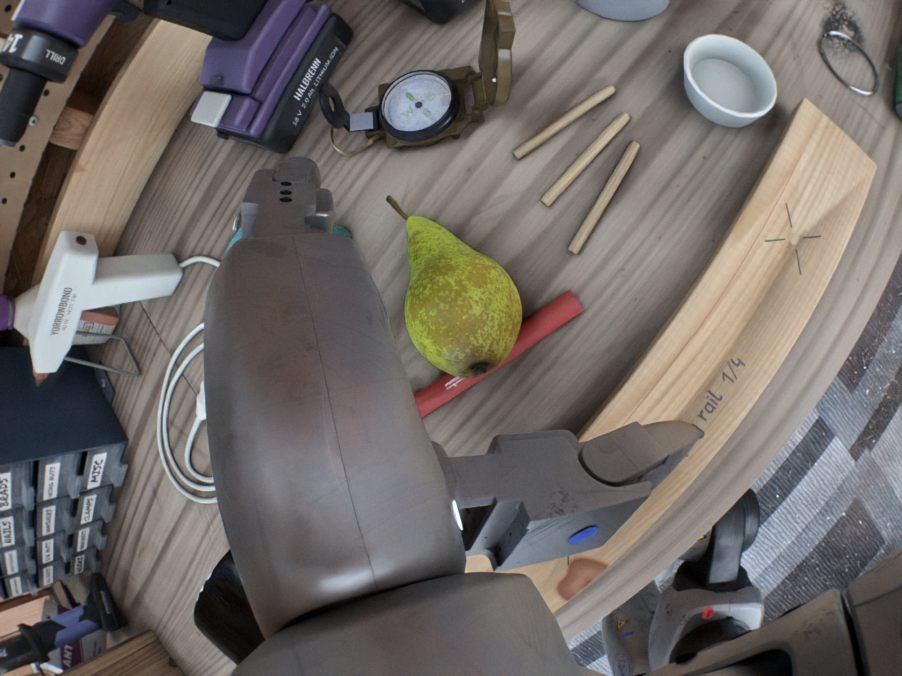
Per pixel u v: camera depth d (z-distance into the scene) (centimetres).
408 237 23.5
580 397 22.4
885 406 77.2
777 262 17.3
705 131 19.9
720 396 18.3
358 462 6.0
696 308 18.8
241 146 30.0
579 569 20.4
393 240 25.7
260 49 21.0
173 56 26.8
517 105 23.3
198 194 31.5
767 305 17.5
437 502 6.4
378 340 7.4
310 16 22.2
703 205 20.2
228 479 5.6
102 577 40.6
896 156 15.0
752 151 19.0
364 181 26.3
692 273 20.5
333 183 27.1
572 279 22.5
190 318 31.5
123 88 25.0
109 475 36.6
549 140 22.8
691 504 20.3
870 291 16.6
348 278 8.2
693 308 18.8
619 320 21.8
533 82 23.0
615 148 21.6
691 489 20.3
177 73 28.5
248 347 6.3
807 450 86.8
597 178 22.0
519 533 8.5
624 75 21.2
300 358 6.4
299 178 12.9
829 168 15.8
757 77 17.6
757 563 89.8
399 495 6.0
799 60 17.1
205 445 31.1
